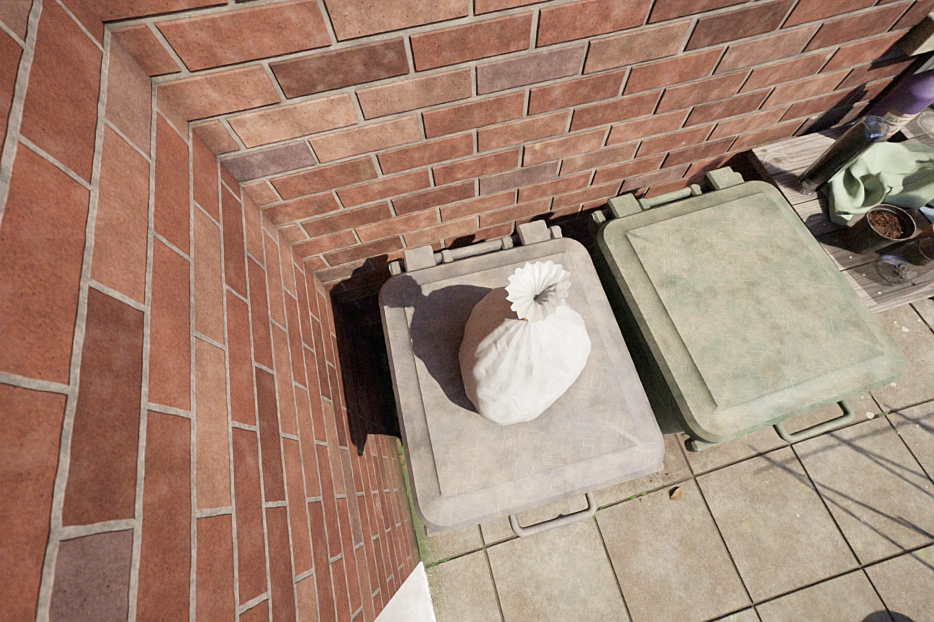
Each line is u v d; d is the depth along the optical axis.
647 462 0.743
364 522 1.005
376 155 0.842
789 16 0.826
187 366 0.499
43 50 0.419
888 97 1.083
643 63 0.826
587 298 0.866
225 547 0.480
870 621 1.443
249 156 0.753
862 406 1.727
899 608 1.459
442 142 0.859
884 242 0.979
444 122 0.813
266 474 0.613
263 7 0.554
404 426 0.774
